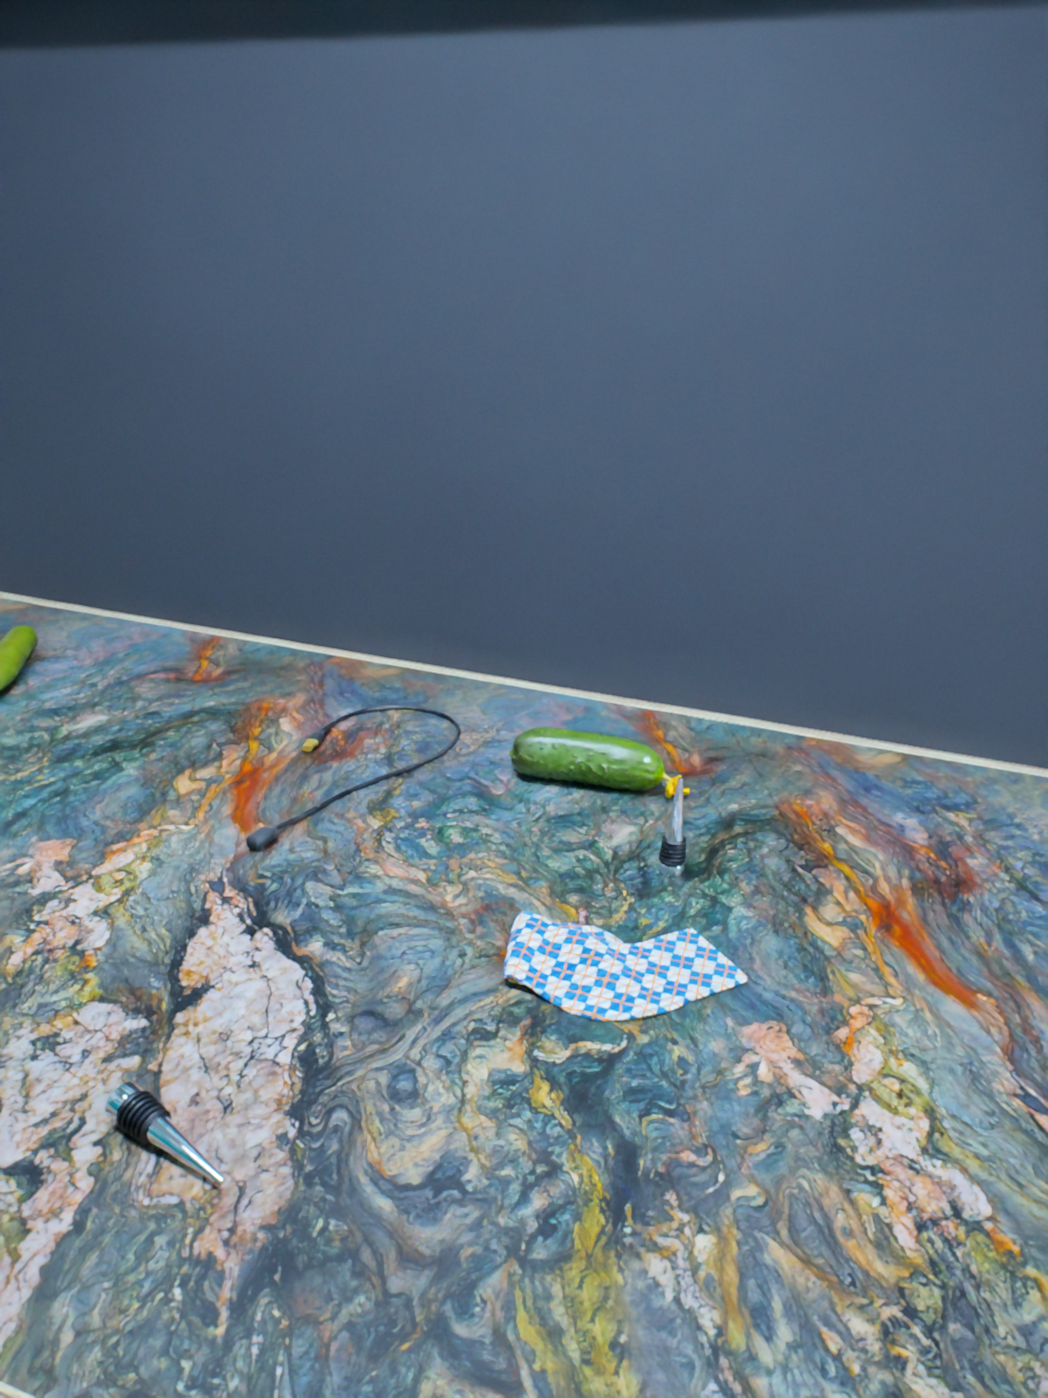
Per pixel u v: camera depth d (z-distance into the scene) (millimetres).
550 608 1169
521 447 1118
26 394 1332
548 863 830
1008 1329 472
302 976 686
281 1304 469
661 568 1107
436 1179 536
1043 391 927
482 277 1072
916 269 931
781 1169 550
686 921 761
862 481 1006
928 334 944
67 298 1261
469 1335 459
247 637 1322
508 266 1058
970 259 914
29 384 1325
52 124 1190
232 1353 448
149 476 1307
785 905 786
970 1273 497
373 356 1144
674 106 956
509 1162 548
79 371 1291
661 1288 483
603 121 982
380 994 672
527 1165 546
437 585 1212
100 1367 441
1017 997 694
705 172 965
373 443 1180
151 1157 544
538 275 1051
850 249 944
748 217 965
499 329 1083
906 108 894
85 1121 565
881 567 1026
